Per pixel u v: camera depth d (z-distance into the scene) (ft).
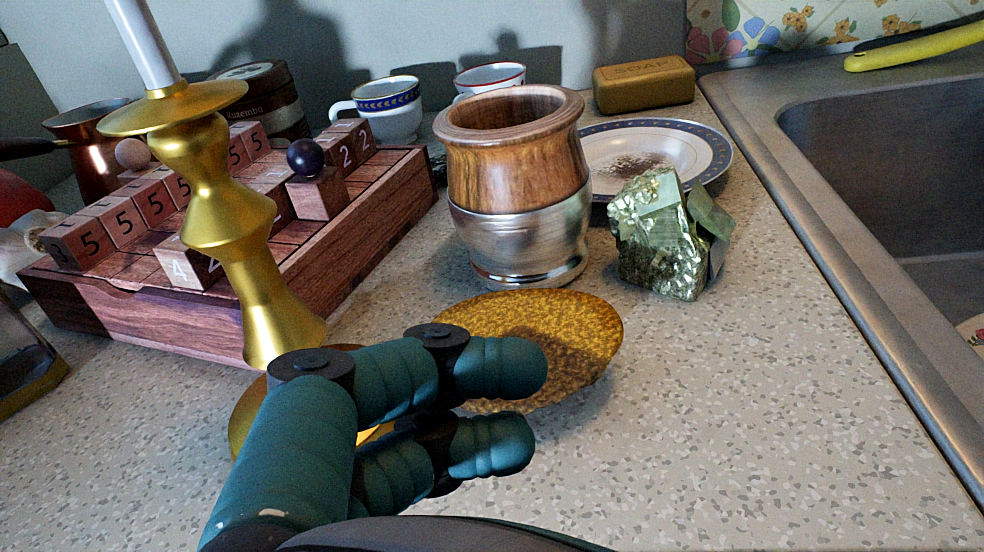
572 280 1.145
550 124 0.951
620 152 1.526
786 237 1.142
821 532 0.675
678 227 0.986
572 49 1.977
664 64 1.779
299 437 0.238
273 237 1.187
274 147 1.648
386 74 2.081
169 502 0.879
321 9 1.975
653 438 0.819
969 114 1.657
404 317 1.150
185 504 0.870
